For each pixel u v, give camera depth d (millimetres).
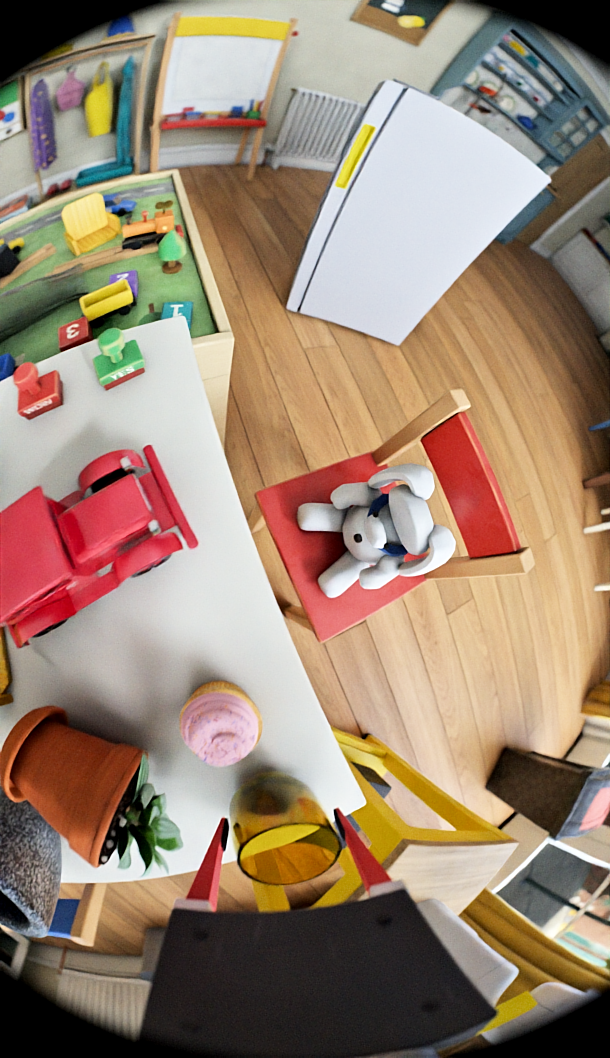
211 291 371
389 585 566
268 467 843
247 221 997
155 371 248
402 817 779
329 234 640
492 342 1336
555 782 640
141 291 352
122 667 203
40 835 100
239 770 214
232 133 835
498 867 251
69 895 307
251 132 866
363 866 105
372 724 811
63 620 178
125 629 209
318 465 890
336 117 817
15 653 169
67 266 300
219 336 363
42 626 151
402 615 896
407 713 850
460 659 940
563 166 951
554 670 1109
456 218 504
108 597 209
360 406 971
